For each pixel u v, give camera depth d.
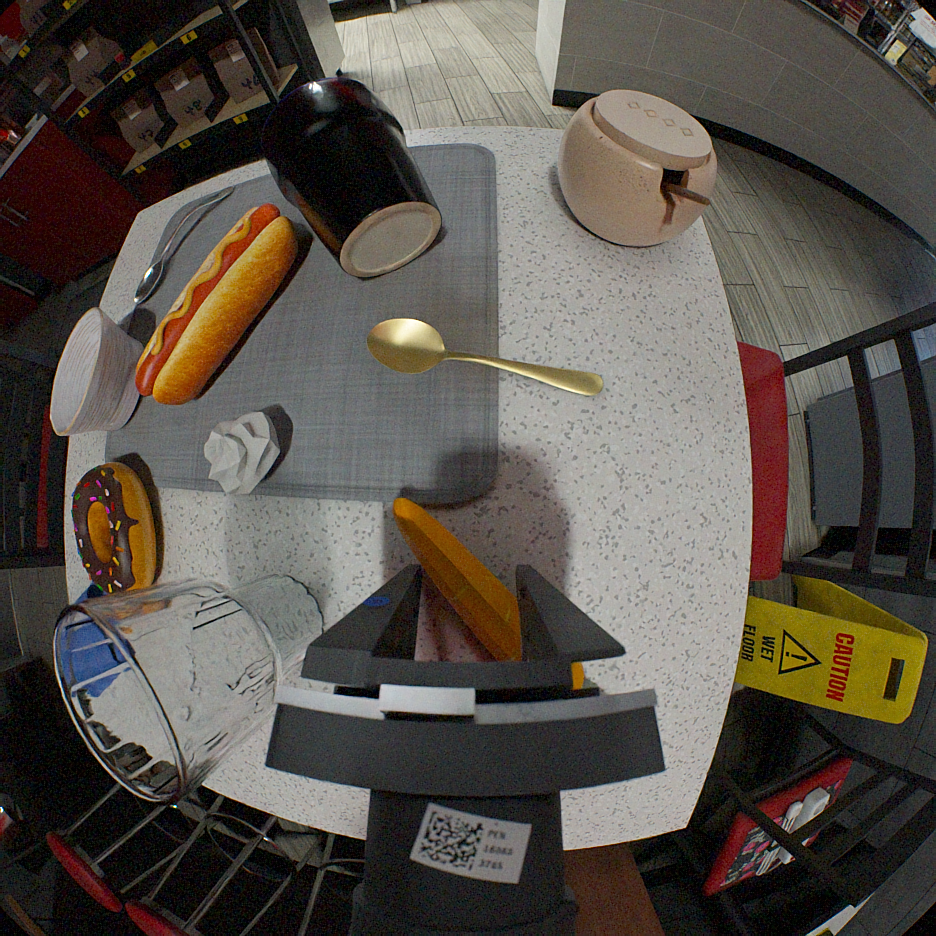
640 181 0.142
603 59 0.817
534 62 1.161
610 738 0.066
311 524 0.199
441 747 0.067
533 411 0.199
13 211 0.461
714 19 0.454
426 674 0.077
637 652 0.181
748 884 0.463
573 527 0.191
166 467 0.208
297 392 0.206
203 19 0.329
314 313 0.212
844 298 0.938
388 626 0.106
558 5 0.638
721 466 0.189
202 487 0.204
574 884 0.506
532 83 1.132
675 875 0.667
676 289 0.203
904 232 0.944
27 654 0.976
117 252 1.138
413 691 0.074
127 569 0.169
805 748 0.599
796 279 0.959
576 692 0.092
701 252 0.205
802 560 0.851
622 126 0.128
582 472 0.194
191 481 0.205
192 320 0.169
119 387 0.187
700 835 0.707
